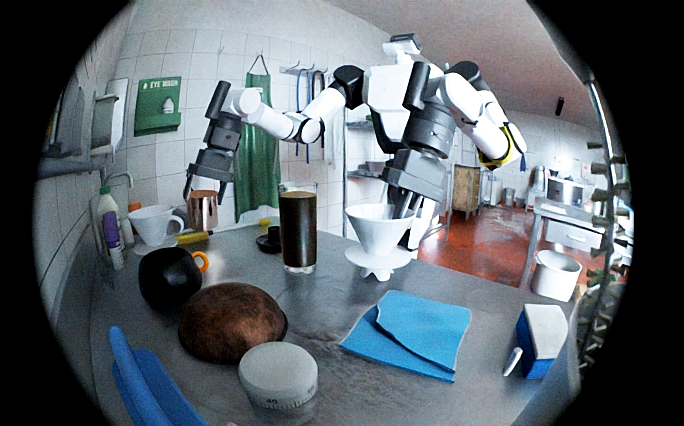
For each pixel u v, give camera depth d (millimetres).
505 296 347
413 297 357
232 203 1691
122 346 112
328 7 1803
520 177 5588
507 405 149
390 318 306
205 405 171
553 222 1085
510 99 4244
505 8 1104
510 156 481
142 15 762
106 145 501
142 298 328
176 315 305
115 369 128
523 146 469
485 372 205
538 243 2991
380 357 250
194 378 202
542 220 4311
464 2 1322
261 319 269
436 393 194
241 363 171
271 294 386
